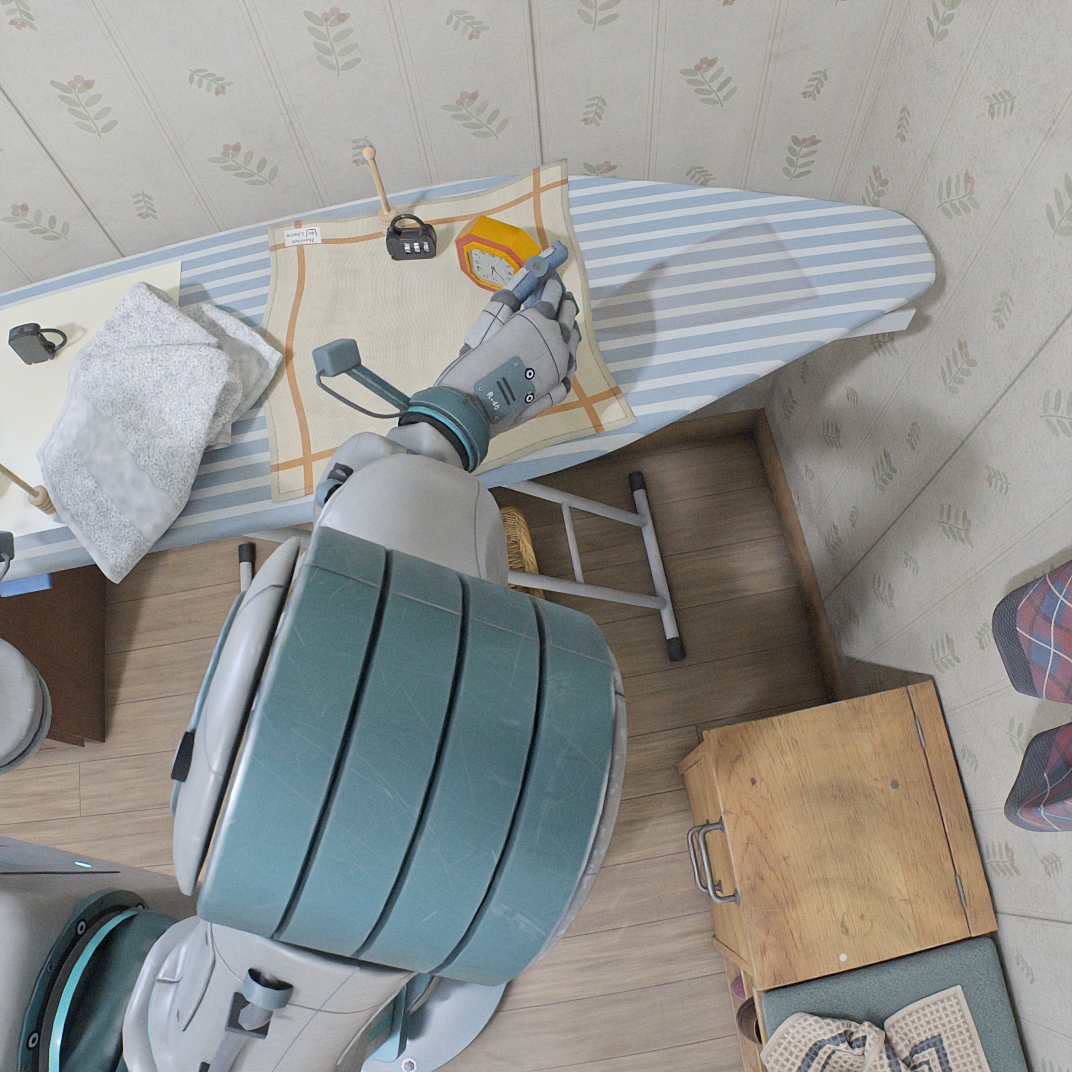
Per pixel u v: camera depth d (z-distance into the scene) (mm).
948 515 914
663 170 956
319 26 702
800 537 1473
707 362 712
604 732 159
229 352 752
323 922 146
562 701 159
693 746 1418
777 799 957
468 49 757
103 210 853
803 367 1312
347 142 841
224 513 696
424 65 766
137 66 698
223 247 812
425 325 750
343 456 507
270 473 705
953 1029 829
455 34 738
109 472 677
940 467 914
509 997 1285
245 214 909
